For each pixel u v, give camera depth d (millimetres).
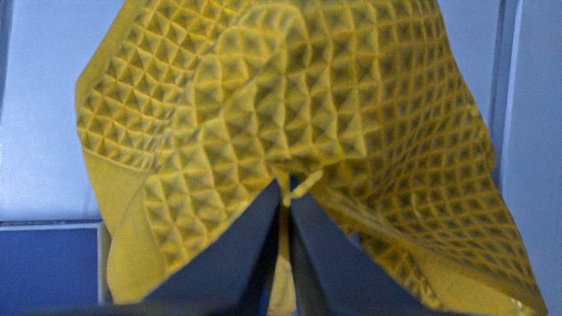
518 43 204
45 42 181
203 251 86
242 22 133
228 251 86
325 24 120
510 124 204
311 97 125
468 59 201
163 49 184
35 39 180
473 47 201
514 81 204
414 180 179
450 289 198
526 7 204
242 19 133
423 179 181
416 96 149
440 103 163
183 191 131
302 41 116
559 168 206
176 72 183
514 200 204
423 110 156
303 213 102
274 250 109
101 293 169
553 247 206
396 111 144
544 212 206
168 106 177
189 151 125
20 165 180
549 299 206
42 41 181
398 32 134
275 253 112
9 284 165
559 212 206
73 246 167
